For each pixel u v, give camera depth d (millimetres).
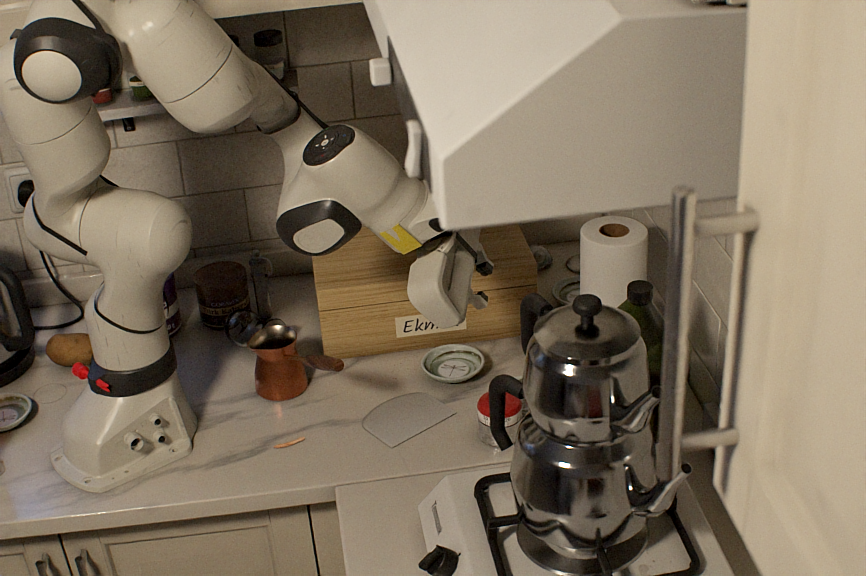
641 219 1888
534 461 1247
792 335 549
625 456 1231
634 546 1326
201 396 1768
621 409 1184
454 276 1518
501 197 638
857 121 439
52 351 1819
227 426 1699
